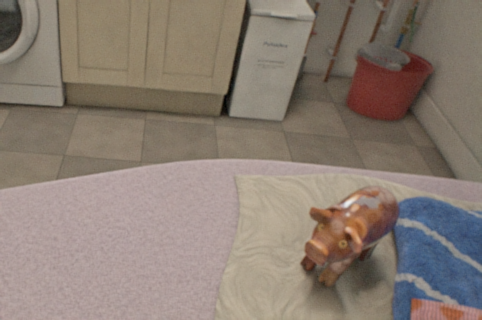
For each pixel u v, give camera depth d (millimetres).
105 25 1709
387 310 253
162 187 331
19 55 1814
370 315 251
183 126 1935
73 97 2025
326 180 338
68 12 1681
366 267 277
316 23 2151
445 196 329
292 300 259
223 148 1825
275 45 1744
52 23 1739
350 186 333
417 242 260
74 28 1724
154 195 324
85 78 1873
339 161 1780
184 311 254
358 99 2015
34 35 1756
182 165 350
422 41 2037
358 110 2042
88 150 1801
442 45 1874
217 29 1665
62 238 293
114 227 301
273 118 1978
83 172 1701
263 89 1886
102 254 284
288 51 1753
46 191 326
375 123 1997
